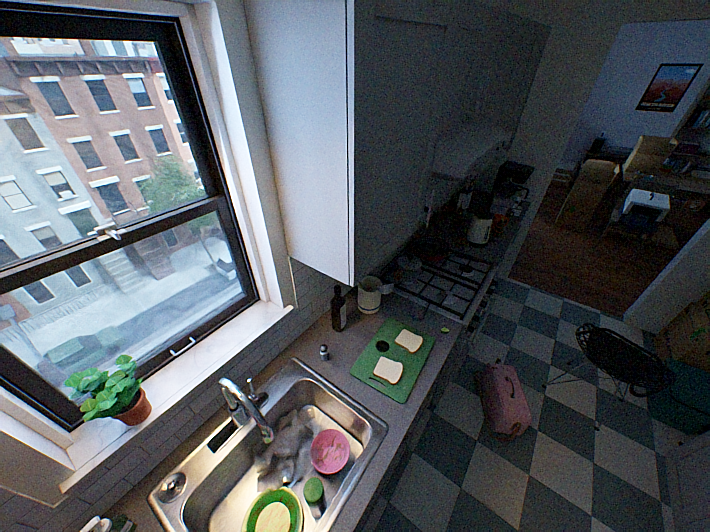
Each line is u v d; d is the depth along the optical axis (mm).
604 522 1520
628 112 4581
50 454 688
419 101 856
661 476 1685
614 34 1831
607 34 1847
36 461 657
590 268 3278
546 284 3052
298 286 1208
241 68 701
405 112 813
